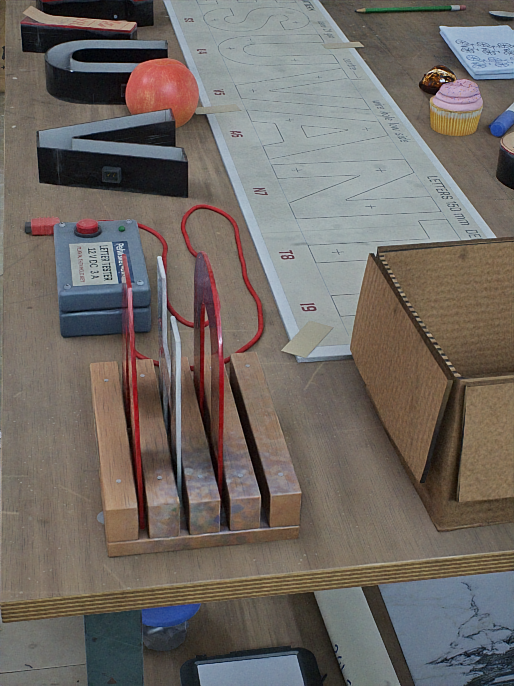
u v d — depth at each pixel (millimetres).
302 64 1573
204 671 1437
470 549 782
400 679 1458
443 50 1658
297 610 1552
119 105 1441
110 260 1012
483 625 1538
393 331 823
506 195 1255
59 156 1224
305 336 991
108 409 834
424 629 1529
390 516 808
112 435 809
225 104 1440
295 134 1366
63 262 1007
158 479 770
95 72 1420
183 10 1761
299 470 848
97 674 846
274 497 762
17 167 1277
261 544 780
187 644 1495
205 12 1756
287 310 1028
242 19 1733
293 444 873
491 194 1256
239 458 792
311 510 811
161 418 827
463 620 1545
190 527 763
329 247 1130
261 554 772
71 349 974
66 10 1685
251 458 830
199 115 1422
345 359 974
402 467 854
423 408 769
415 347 784
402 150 1336
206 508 757
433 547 783
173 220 1180
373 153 1326
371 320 865
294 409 911
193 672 1430
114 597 743
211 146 1342
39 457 851
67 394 919
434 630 1528
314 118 1411
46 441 867
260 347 985
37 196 1217
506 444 751
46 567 755
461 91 1370
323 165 1294
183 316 1024
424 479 774
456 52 1628
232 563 764
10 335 989
